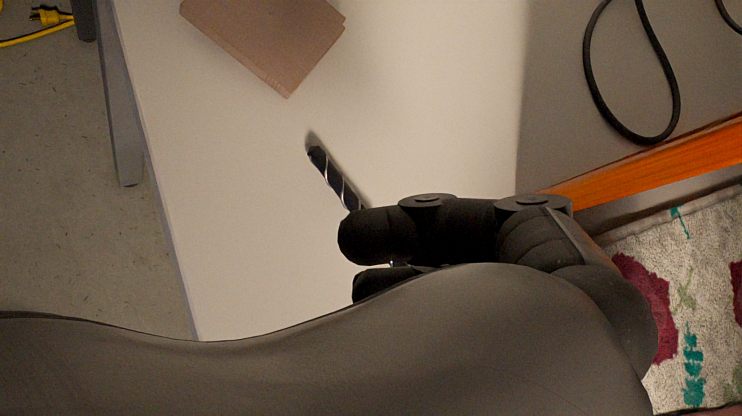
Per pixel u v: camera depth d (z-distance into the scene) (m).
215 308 0.229
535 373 0.054
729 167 0.393
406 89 0.294
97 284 1.002
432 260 0.130
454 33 0.317
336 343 0.051
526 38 0.340
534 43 0.342
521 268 0.067
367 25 0.294
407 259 0.133
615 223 0.333
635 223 0.334
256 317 0.235
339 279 0.254
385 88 0.289
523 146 0.318
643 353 0.067
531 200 0.117
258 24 0.259
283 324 0.239
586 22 0.367
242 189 0.245
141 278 1.035
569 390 0.055
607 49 0.369
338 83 0.278
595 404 0.057
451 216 0.124
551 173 0.322
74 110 1.057
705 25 0.424
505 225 0.109
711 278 0.351
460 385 0.050
